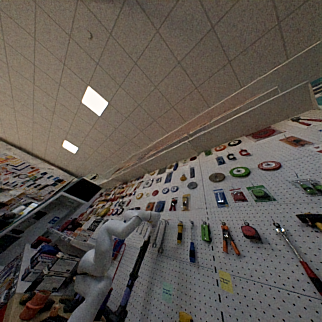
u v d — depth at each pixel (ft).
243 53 5.199
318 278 1.128
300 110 3.398
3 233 6.797
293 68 5.069
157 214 2.631
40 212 10.589
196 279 1.726
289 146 2.726
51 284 2.747
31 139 14.946
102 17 5.328
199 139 4.949
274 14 4.292
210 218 2.406
